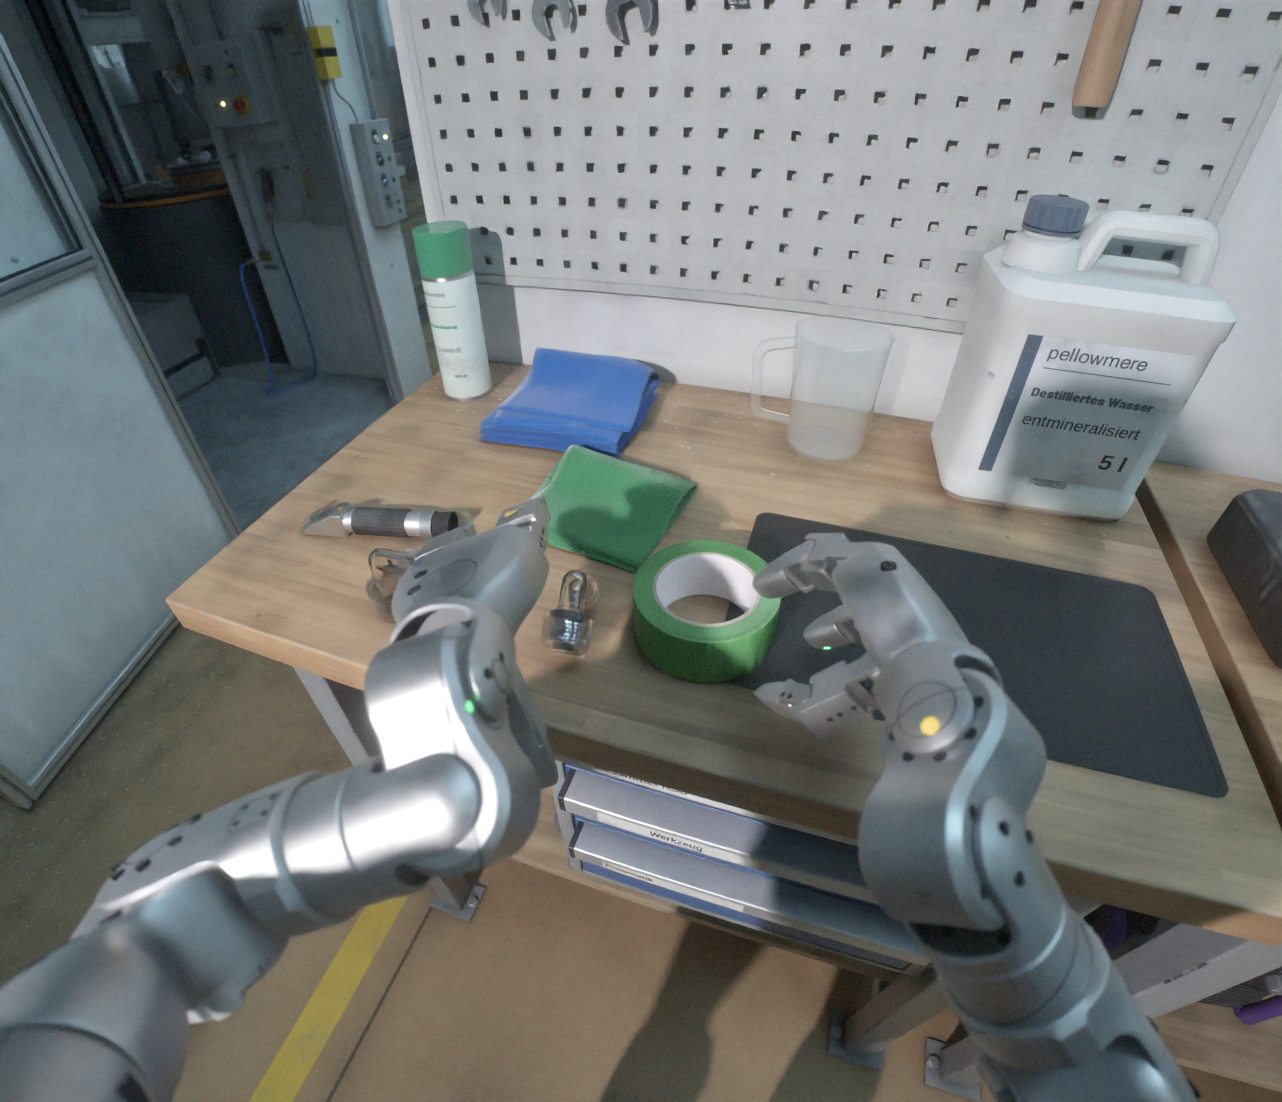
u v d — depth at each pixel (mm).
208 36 2106
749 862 558
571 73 622
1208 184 497
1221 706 424
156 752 1418
